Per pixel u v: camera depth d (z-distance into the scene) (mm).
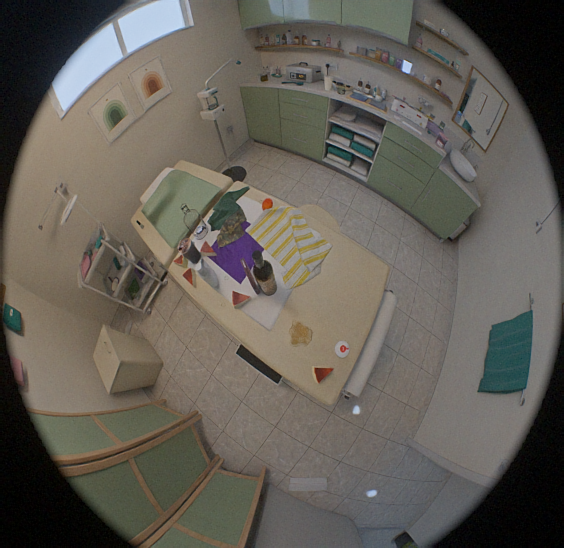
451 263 1440
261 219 883
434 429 691
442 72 463
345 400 1130
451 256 1470
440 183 1075
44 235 353
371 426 1018
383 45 650
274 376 1064
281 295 749
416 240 1566
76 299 827
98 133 543
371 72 990
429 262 1468
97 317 1131
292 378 633
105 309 1230
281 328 703
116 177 914
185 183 1028
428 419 827
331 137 1584
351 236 1615
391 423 997
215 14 522
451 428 534
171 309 1463
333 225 1074
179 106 1083
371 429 1007
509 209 509
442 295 1332
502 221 628
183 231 883
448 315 1251
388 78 935
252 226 873
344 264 782
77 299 839
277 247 824
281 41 1080
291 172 1964
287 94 1352
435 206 1281
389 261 1503
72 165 444
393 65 756
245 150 2207
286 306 733
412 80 779
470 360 709
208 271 696
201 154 1673
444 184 1046
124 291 1336
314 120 1476
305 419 1101
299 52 1152
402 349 1217
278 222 874
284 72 1461
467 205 955
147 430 591
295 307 730
